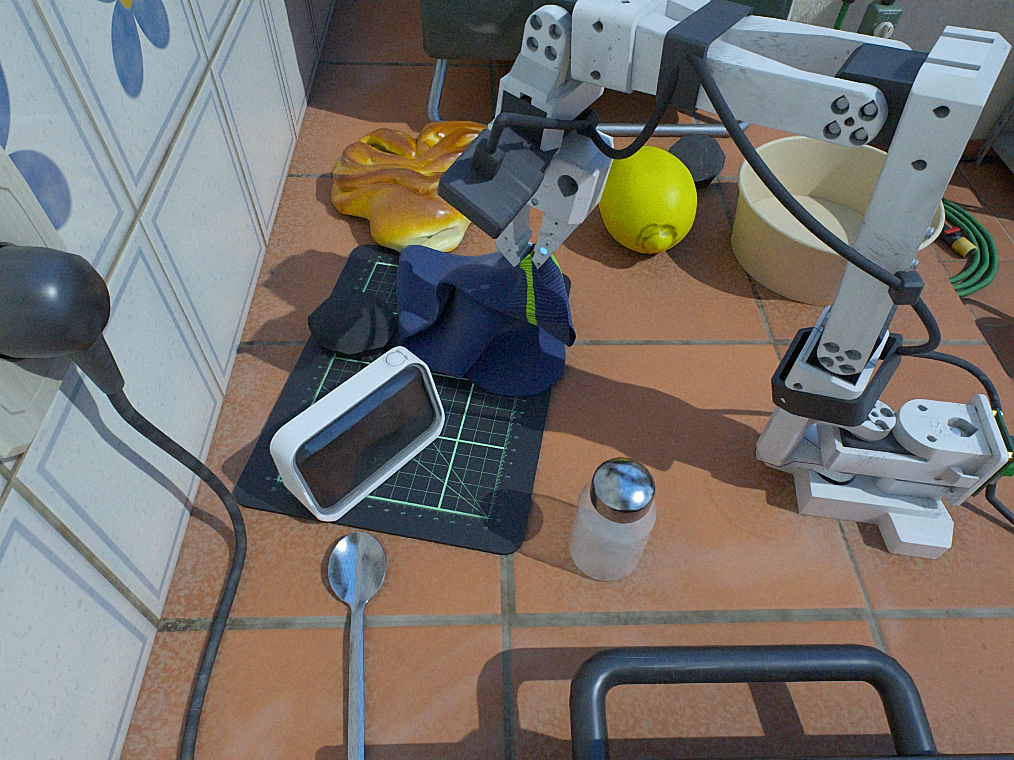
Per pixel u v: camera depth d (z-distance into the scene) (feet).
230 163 1.567
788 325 1.716
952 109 0.793
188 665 1.179
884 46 0.905
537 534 1.346
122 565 1.091
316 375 1.562
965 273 6.105
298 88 2.159
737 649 1.038
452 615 1.243
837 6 6.062
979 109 0.778
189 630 1.215
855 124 0.861
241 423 1.488
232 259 1.576
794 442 1.294
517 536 1.331
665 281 1.802
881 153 1.850
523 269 1.469
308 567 1.292
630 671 1.014
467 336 1.512
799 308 1.754
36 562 0.882
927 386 1.606
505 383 1.553
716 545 1.343
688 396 1.568
